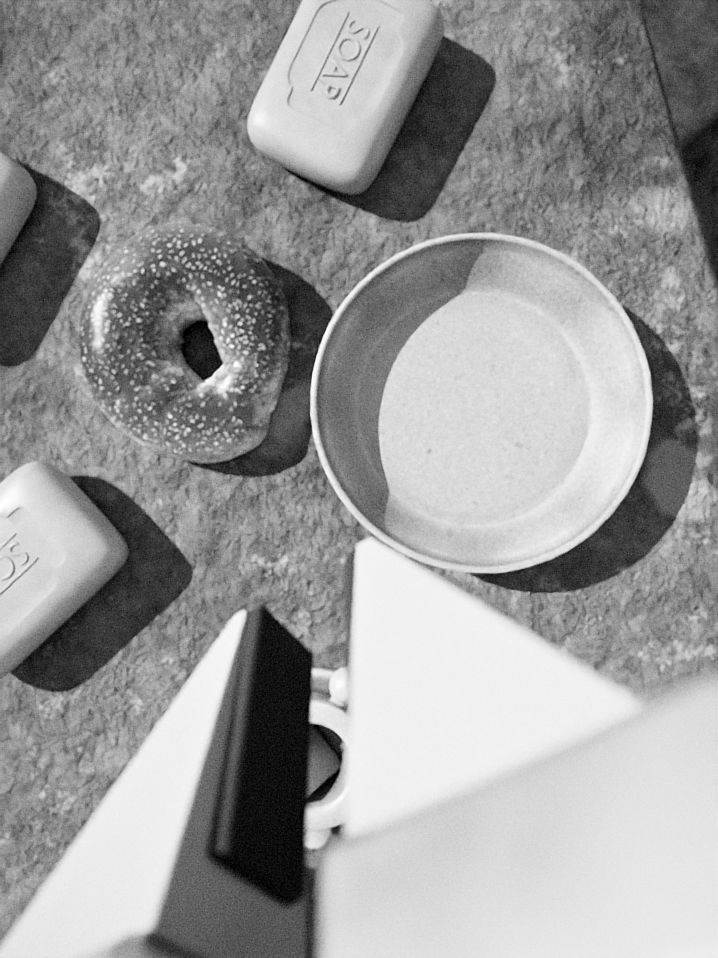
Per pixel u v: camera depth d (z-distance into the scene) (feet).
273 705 0.193
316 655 0.935
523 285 0.917
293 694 0.207
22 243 0.955
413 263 0.885
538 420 0.930
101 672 0.936
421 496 0.927
